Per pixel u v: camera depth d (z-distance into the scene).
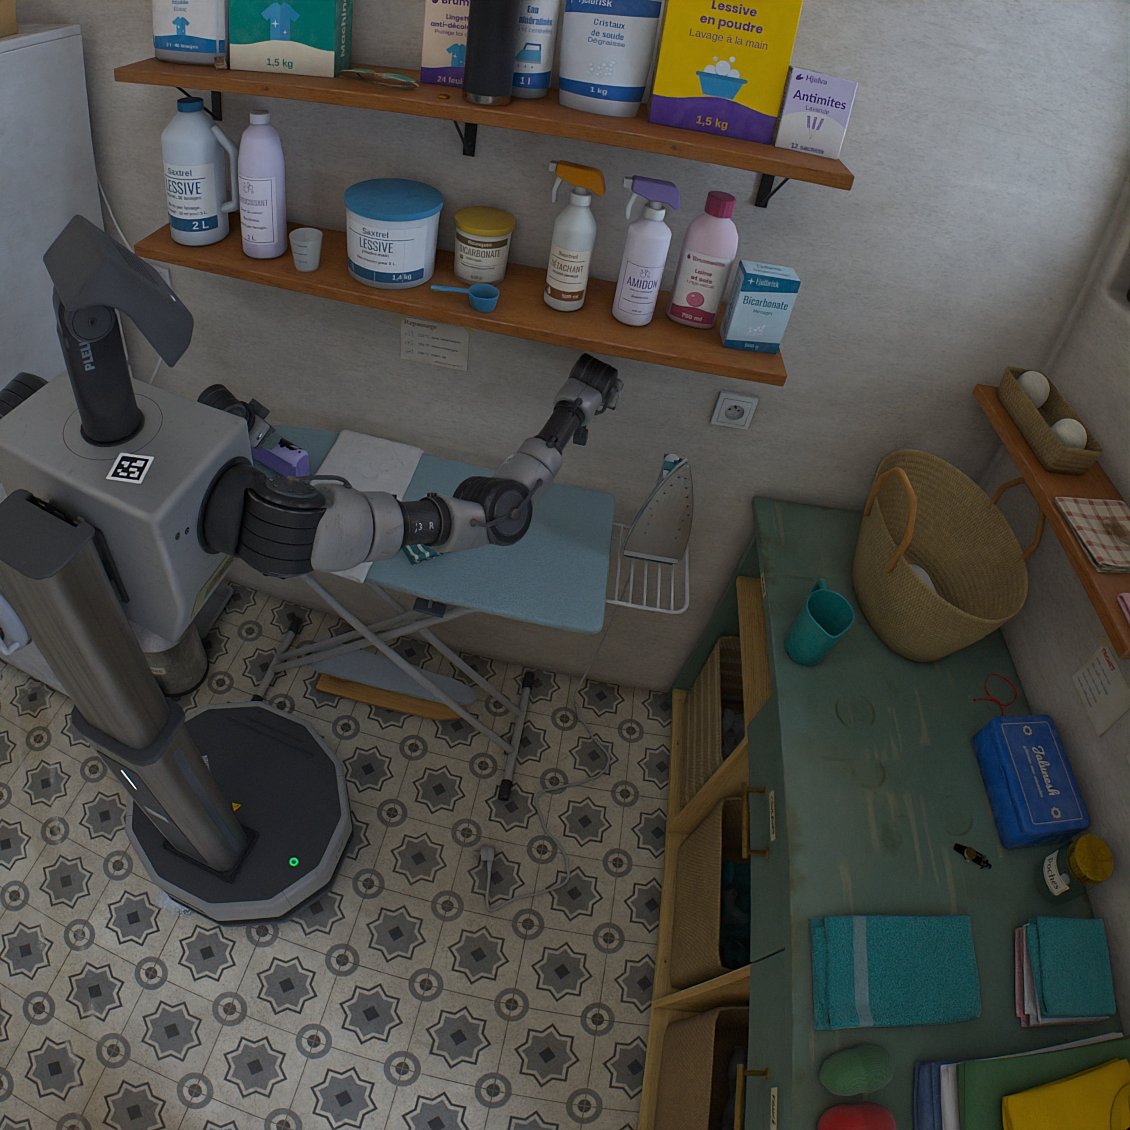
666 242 1.035
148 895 1.096
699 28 0.891
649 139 0.900
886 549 1.005
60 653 0.640
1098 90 0.882
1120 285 0.959
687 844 1.220
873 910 0.607
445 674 1.804
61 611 0.587
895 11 0.931
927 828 0.704
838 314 1.171
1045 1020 0.396
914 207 1.055
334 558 0.726
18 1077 0.641
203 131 1.123
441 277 1.191
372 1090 0.796
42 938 0.929
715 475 1.388
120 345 0.681
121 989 0.883
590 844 1.361
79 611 0.606
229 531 0.699
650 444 1.387
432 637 1.583
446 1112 0.768
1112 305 0.942
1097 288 0.990
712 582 1.535
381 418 1.517
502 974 1.056
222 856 0.983
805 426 1.288
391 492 1.338
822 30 0.974
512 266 1.257
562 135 0.924
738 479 1.380
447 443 1.506
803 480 1.347
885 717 0.889
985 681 0.928
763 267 1.029
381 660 1.712
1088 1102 0.262
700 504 1.432
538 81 0.996
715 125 0.945
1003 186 0.997
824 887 0.648
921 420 1.224
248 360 1.535
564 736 1.647
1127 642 0.572
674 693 1.692
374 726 1.625
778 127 0.927
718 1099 0.736
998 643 1.000
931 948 0.531
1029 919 0.518
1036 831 0.615
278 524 0.691
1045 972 0.442
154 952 0.979
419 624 1.427
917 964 0.516
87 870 1.108
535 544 1.254
